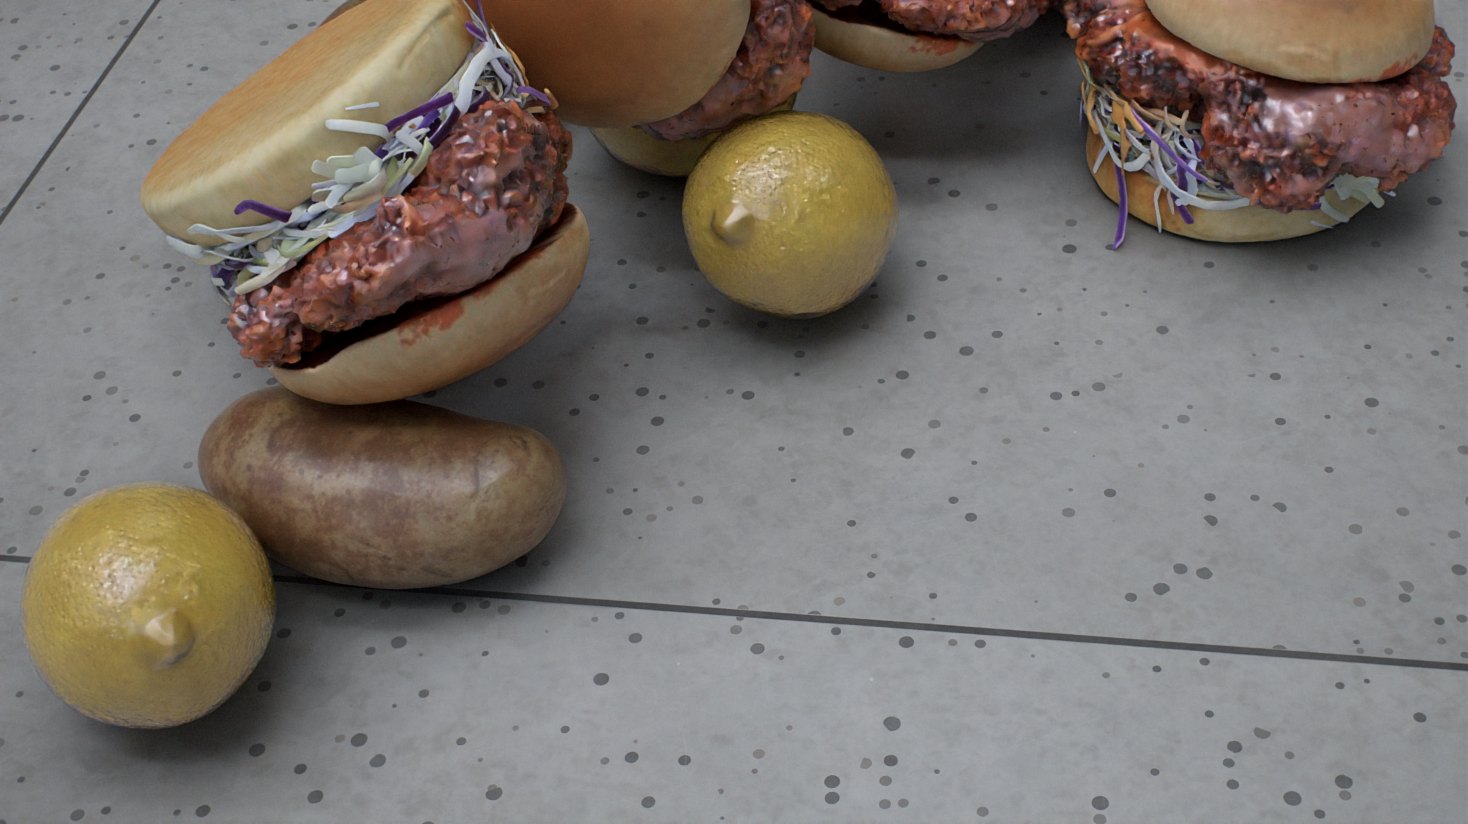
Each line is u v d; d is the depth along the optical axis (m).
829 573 0.563
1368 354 0.612
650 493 0.592
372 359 0.521
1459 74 0.716
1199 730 0.513
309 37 0.582
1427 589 0.542
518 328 0.536
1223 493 0.574
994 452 0.593
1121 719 0.518
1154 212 0.657
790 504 0.584
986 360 0.623
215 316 0.669
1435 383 0.600
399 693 0.543
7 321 0.675
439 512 0.538
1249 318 0.628
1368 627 0.534
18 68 0.793
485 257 0.507
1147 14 0.637
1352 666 0.525
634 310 0.654
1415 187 0.670
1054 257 0.658
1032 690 0.527
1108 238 0.663
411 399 0.630
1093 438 0.594
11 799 0.526
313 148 0.502
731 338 0.640
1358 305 0.629
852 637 0.545
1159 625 0.540
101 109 0.767
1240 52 0.604
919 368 0.623
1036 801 0.501
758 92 0.603
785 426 0.608
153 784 0.526
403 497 0.539
